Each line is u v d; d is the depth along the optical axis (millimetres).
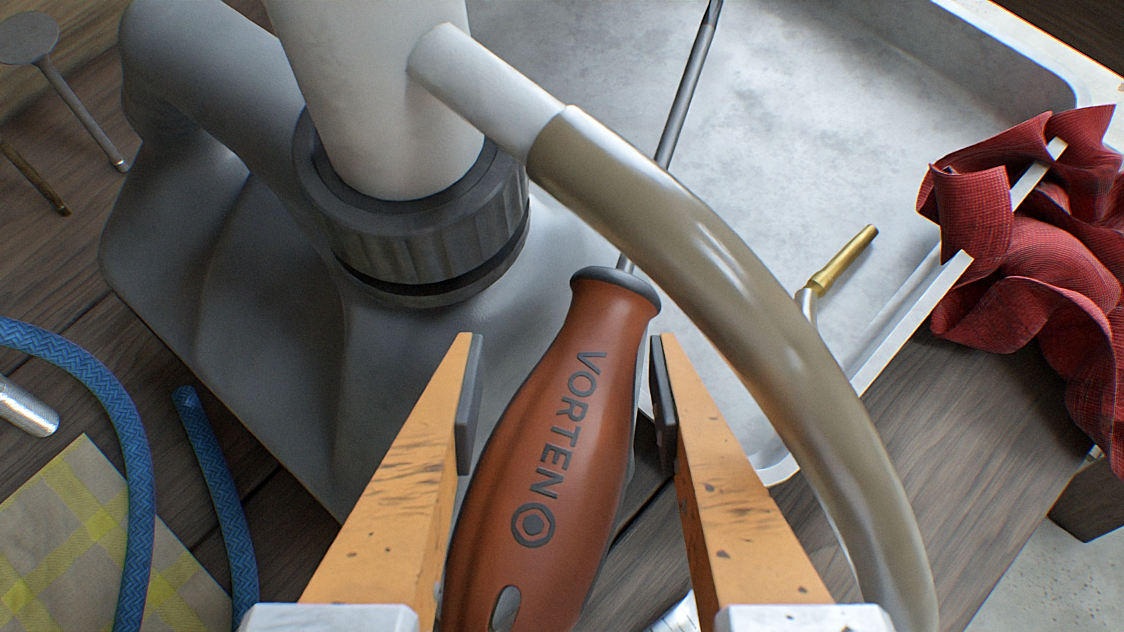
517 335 206
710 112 544
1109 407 424
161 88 238
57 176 539
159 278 327
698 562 125
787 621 102
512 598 392
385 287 190
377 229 167
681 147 533
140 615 423
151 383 481
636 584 431
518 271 204
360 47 134
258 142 215
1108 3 671
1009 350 449
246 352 270
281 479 457
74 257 515
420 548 117
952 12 517
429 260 175
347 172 166
